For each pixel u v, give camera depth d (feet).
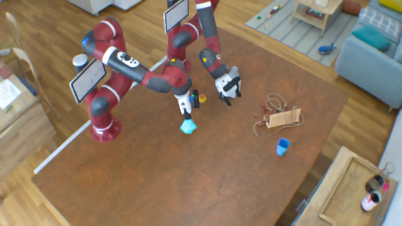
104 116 5.824
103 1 13.076
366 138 9.275
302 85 7.308
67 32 12.723
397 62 8.651
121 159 6.107
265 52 8.018
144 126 6.596
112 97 5.554
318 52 11.758
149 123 6.643
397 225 4.043
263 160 6.083
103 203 5.522
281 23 12.878
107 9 13.692
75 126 9.636
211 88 7.240
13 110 6.895
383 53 9.739
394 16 11.405
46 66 11.414
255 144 6.312
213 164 6.043
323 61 11.439
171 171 5.953
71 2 13.782
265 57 7.899
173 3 6.122
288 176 5.853
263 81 7.378
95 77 5.432
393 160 6.906
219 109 6.865
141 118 6.725
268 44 12.014
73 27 12.931
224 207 5.498
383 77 8.972
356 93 10.473
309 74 7.541
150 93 7.157
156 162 6.072
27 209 7.825
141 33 12.462
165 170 5.966
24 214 7.722
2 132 6.660
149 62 11.383
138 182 5.804
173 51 6.947
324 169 8.649
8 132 6.707
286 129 6.529
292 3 13.941
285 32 12.489
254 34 12.392
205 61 5.772
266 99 7.036
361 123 9.648
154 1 13.971
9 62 9.606
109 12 13.524
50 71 11.229
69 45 12.151
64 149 6.230
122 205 5.510
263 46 11.933
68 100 10.310
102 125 6.070
